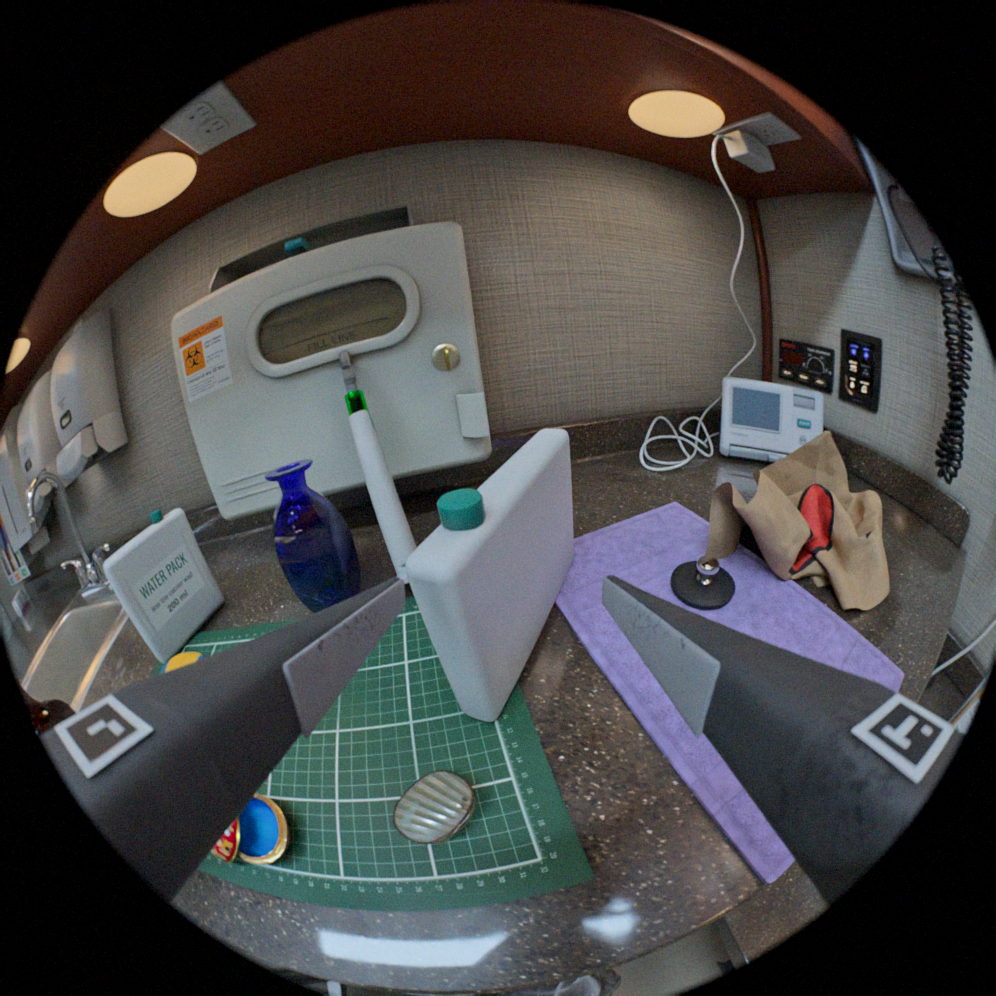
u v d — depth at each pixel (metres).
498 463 0.486
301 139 0.169
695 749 0.136
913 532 0.214
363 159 0.259
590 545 0.318
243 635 0.247
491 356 0.436
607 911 0.069
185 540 0.246
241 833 0.088
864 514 0.214
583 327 0.441
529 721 0.175
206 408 0.267
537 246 0.375
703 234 0.390
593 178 0.329
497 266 0.380
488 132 0.257
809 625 0.180
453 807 0.118
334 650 0.062
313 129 0.159
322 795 0.130
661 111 0.153
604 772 0.141
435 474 0.472
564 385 0.475
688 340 0.478
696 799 0.112
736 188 0.321
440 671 0.214
